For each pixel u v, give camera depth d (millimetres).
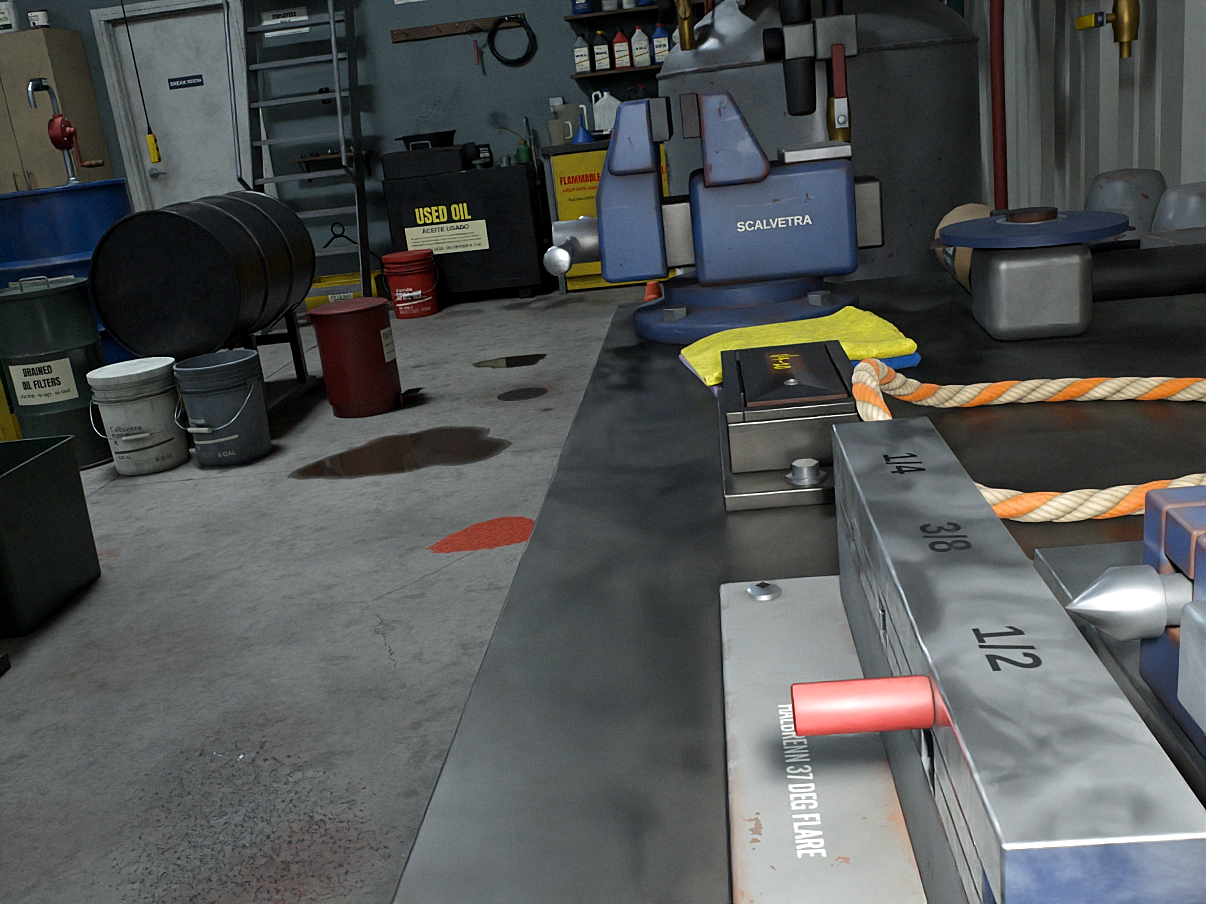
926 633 217
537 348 5468
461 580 2804
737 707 315
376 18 7147
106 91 7407
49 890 1776
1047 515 433
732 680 330
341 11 7149
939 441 327
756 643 350
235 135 6614
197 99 7452
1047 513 433
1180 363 634
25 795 2059
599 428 642
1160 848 154
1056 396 586
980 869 172
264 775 2036
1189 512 258
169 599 2903
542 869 273
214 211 4333
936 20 1640
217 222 4240
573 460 589
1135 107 1538
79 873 1811
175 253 4152
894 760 267
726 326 808
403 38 7151
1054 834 157
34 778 2114
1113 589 257
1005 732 182
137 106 7494
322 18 6856
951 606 227
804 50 1532
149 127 6824
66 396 4169
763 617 367
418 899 267
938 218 1690
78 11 7264
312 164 7456
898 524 271
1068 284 703
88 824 1945
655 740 322
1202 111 1365
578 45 6899
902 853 248
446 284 6996
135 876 1787
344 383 4493
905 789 252
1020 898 158
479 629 2522
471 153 7071
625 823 287
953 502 281
